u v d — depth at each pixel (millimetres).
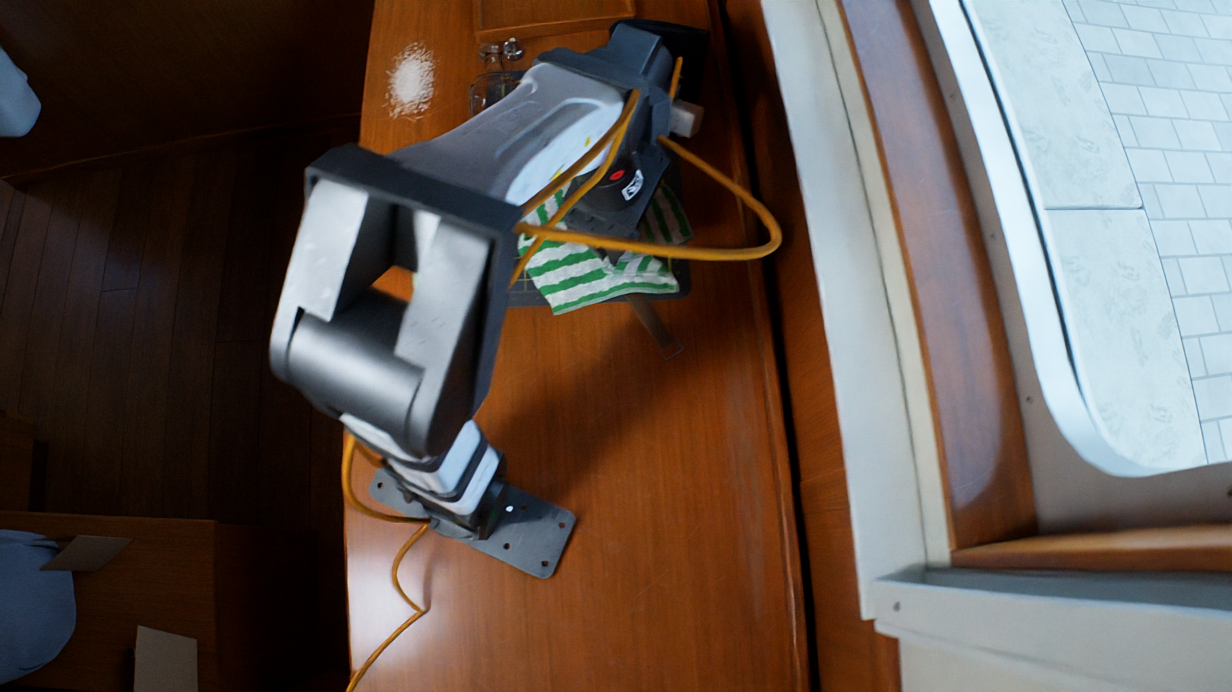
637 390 714
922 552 398
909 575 394
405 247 335
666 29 697
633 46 532
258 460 1514
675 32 695
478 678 629
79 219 1707
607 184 577
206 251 1671
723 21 881
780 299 728
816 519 635
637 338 730
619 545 668
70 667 945
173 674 894
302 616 1328
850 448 418
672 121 644
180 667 912
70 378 1567
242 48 1404
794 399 696
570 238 293
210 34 1338
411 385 303
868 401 427
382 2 867
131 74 1403
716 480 687
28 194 1738
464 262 287
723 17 879
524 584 657
